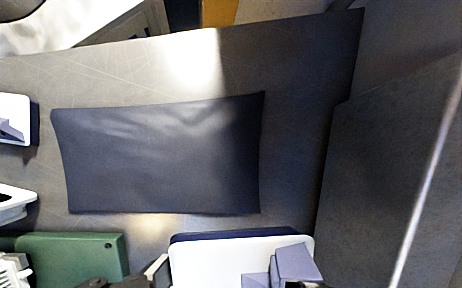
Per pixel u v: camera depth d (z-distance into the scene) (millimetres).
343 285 177
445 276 124
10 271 274
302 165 235
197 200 254
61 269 302
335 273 188
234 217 267
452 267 122
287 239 102
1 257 283
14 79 253
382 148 136
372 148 144
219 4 254
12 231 325
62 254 292
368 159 147
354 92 200
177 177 244
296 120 222
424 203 114
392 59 160
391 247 131
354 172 161
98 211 285
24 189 302
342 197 175
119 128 238
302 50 202
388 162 132
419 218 116
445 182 109
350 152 165
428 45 135
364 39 186
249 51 209
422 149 111
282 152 234
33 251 299
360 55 191
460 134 101
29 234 306
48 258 299
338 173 180
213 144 228
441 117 103
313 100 214
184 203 258
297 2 257
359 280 159
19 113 247
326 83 208
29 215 316
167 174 244
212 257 105
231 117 217
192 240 106
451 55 98
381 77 170
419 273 126
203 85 224
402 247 125
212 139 227
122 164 248
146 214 285
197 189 248
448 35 124
